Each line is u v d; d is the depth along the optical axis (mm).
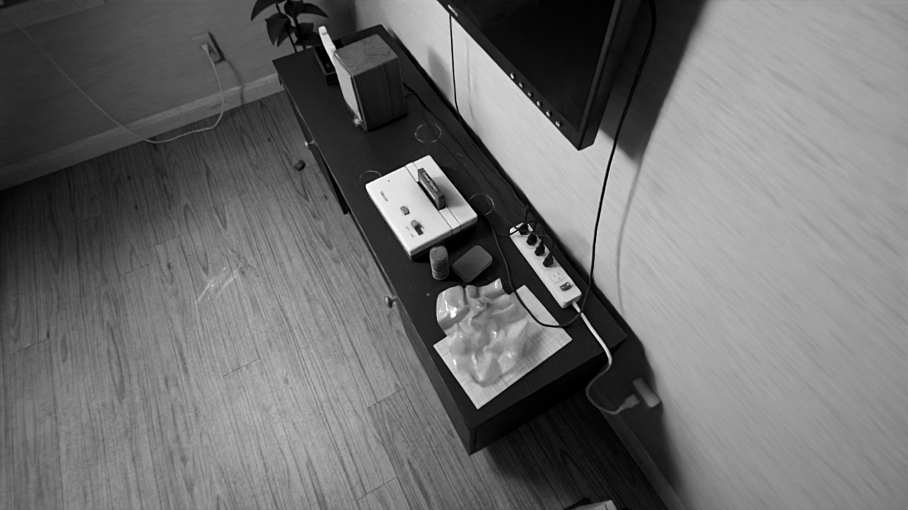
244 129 2165
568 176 1049
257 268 1771
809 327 645
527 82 846
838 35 465
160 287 1739
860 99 472
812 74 502
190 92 2100
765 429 819
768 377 758
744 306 738
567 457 1397
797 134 544
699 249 773
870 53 448
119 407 1510
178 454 1431
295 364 1570
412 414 1474
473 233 1206
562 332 1056
